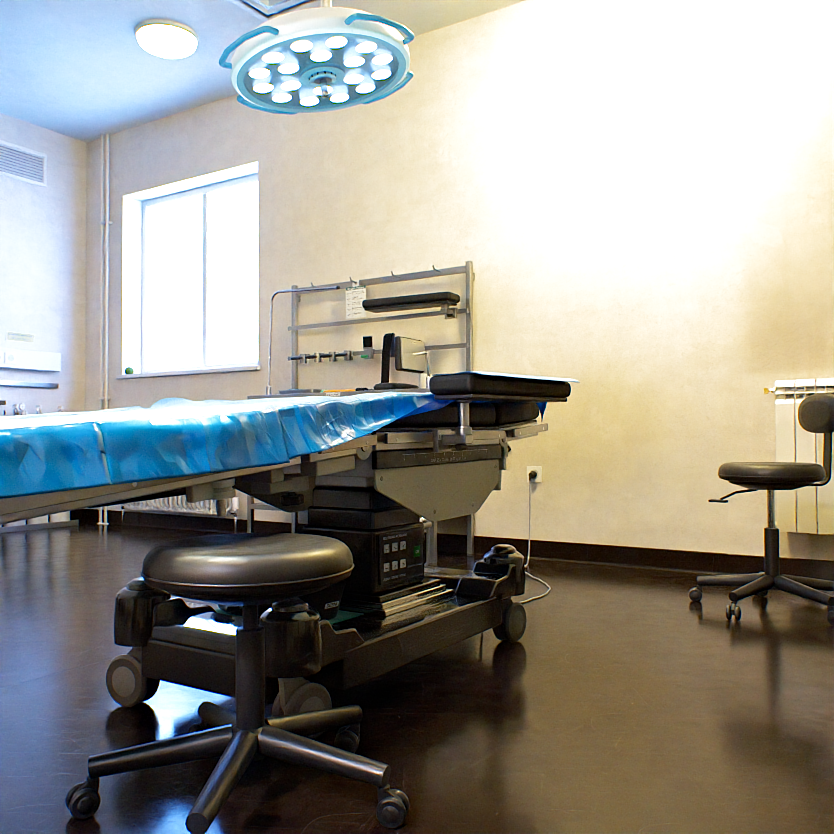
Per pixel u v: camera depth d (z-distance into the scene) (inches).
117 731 70.08
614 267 160.19
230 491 60.34
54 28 182.60
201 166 224.56
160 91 215.87
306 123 204.15
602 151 161.96
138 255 247.19
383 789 52.84
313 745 54.93
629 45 159.35
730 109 148.84
